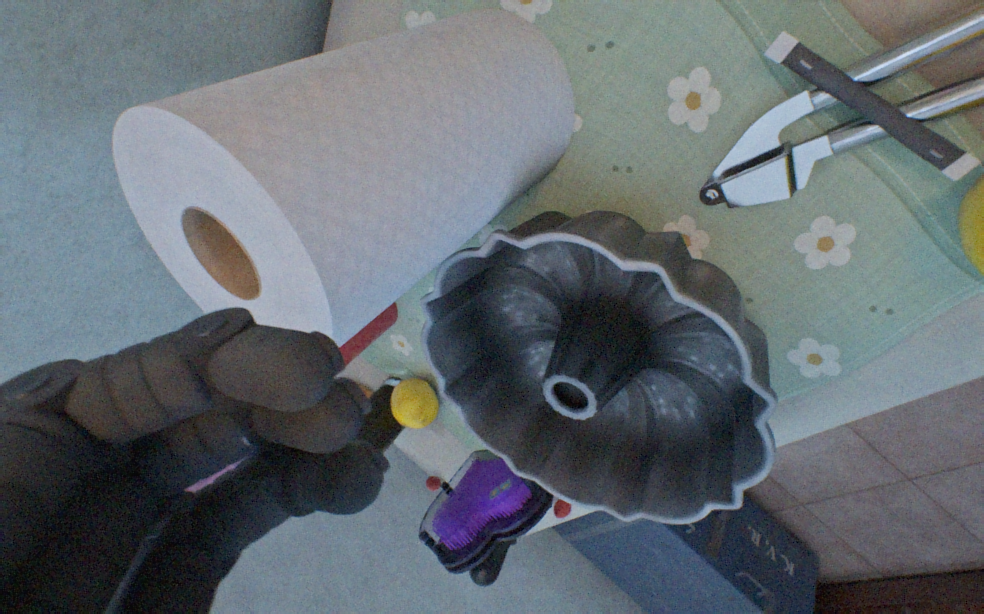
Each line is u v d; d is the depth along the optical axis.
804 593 1.470
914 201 0.273
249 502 0.103
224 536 0.102
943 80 0.242
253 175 0.169
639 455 0.445
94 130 0.324
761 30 0.265
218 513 0.102
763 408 0.284
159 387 0.083
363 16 0.383
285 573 1.442
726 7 0.267
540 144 0.309
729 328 0.265
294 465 0.104
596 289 0.392
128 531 0.087
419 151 0.222
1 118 0.274
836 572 1.587
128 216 0.402
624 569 1.608
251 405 0.098
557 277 0.419
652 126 0.320
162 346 0.086
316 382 0.082
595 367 0.352
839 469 1.363
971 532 1.270
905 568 1.440
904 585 1.422
